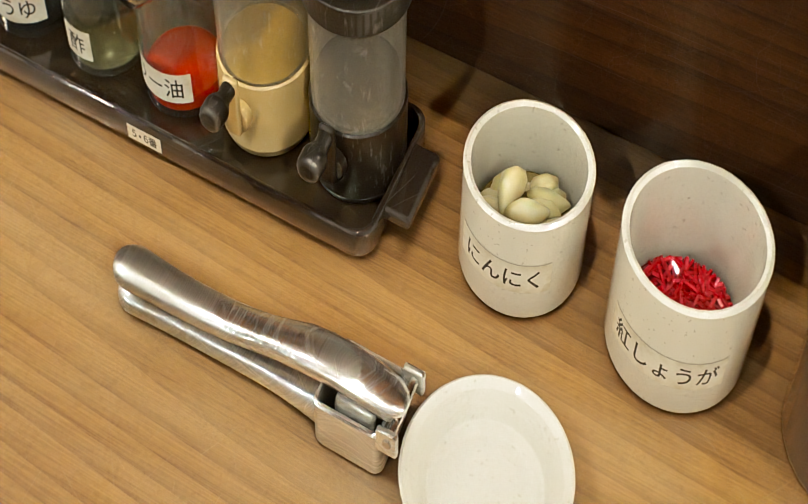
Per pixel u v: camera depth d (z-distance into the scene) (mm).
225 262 717
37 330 690
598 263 723
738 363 660
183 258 717
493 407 660
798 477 654
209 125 688
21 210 731
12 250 717
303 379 660
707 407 671
